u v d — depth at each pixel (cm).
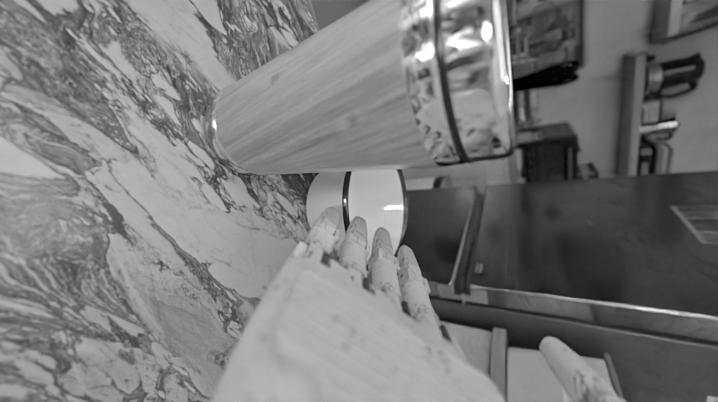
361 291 9.4
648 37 159.3
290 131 13.5
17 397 11.1
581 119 189.9
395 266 14.9
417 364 7.0
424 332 9.4
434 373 7.1
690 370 51.8
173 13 16.9
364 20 10.5
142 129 15.1
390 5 9.8
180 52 17.1
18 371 11.1
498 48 8.0
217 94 17.9
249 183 20.7
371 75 10.1
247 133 15.4
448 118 9.6
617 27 163.1
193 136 17.4
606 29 165.5
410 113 10.0
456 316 73.8
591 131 190.4
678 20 137.7
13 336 11.0
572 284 59.3
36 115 11.9
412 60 9.2
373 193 31.0
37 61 12.0
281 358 5.4
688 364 51.5
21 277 11.3
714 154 168.3
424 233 93.5
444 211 102.9
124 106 14.5
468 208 99.9
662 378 55.0
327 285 7.6
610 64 171.3
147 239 15.0
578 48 174.0
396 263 15.4
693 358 50.6
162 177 15.8
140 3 15.4
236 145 16.5
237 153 17.0
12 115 11.4
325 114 11.9
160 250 15.5
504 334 63.5
